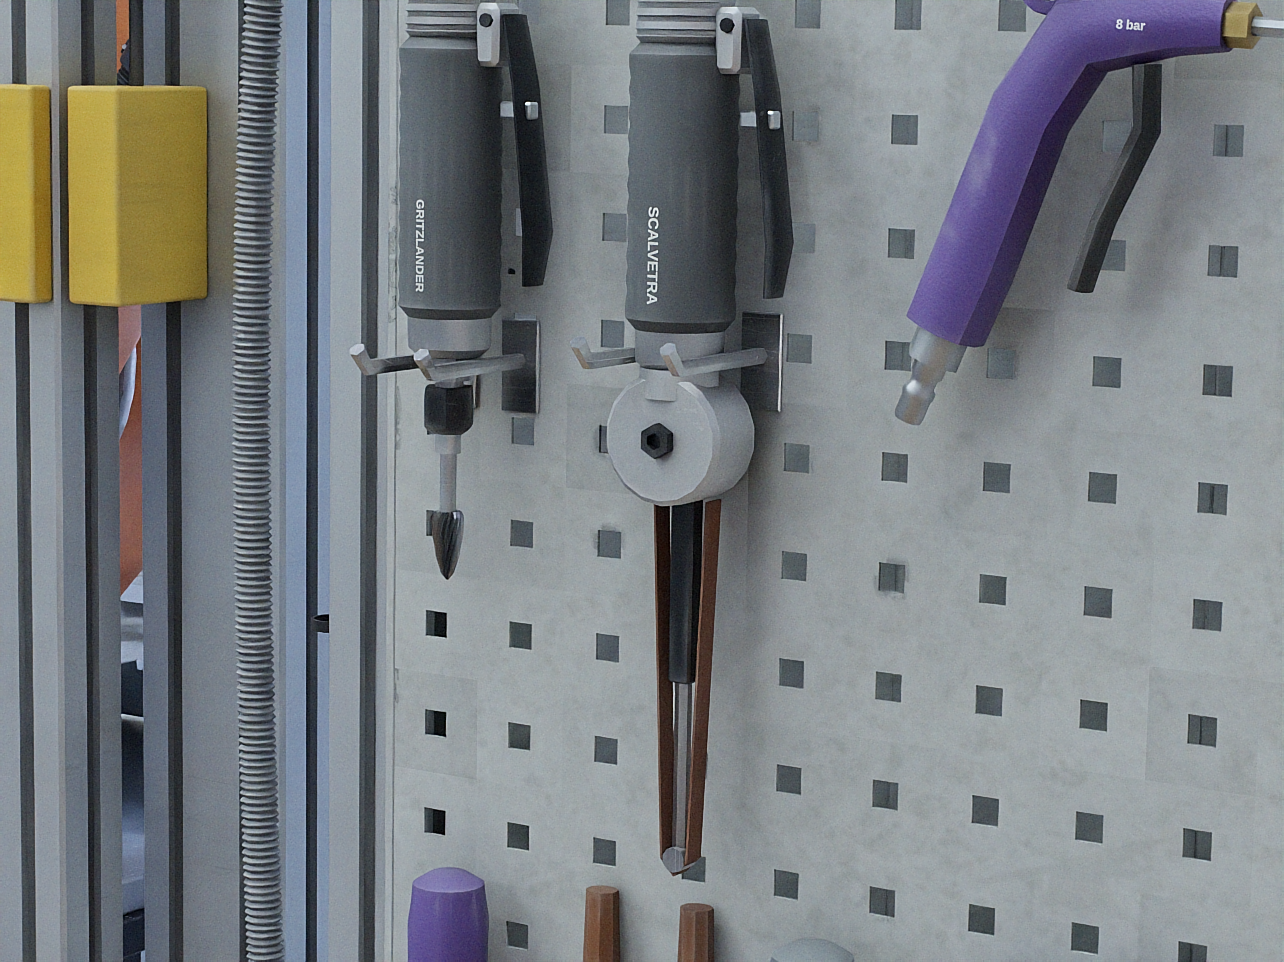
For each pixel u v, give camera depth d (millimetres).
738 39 1024
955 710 1047
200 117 1307
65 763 1322
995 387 1026
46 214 1284
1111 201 967
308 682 1353
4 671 1332
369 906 1224
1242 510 985
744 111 1030
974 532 1036
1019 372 1020
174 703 1369
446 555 1115
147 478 1352
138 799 7416
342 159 1177
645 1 1032
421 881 1136
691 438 1044
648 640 1109
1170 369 992
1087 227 1002
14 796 1337
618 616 1115
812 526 1068
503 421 1132
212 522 1336
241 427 1262
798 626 1076
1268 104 965
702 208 1032
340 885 1218
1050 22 967
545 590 1130
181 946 1386
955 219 991
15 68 1292
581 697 1127
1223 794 999
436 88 1078
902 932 1068
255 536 1269
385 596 1190
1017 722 1035
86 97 1270
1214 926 1006
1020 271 1016
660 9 1026
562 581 1126
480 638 1148
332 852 1218
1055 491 1018
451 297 1088
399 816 1178
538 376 1120
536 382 1120
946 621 1045
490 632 1146
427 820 1207
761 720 1088
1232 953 1004
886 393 1047
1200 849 2004
